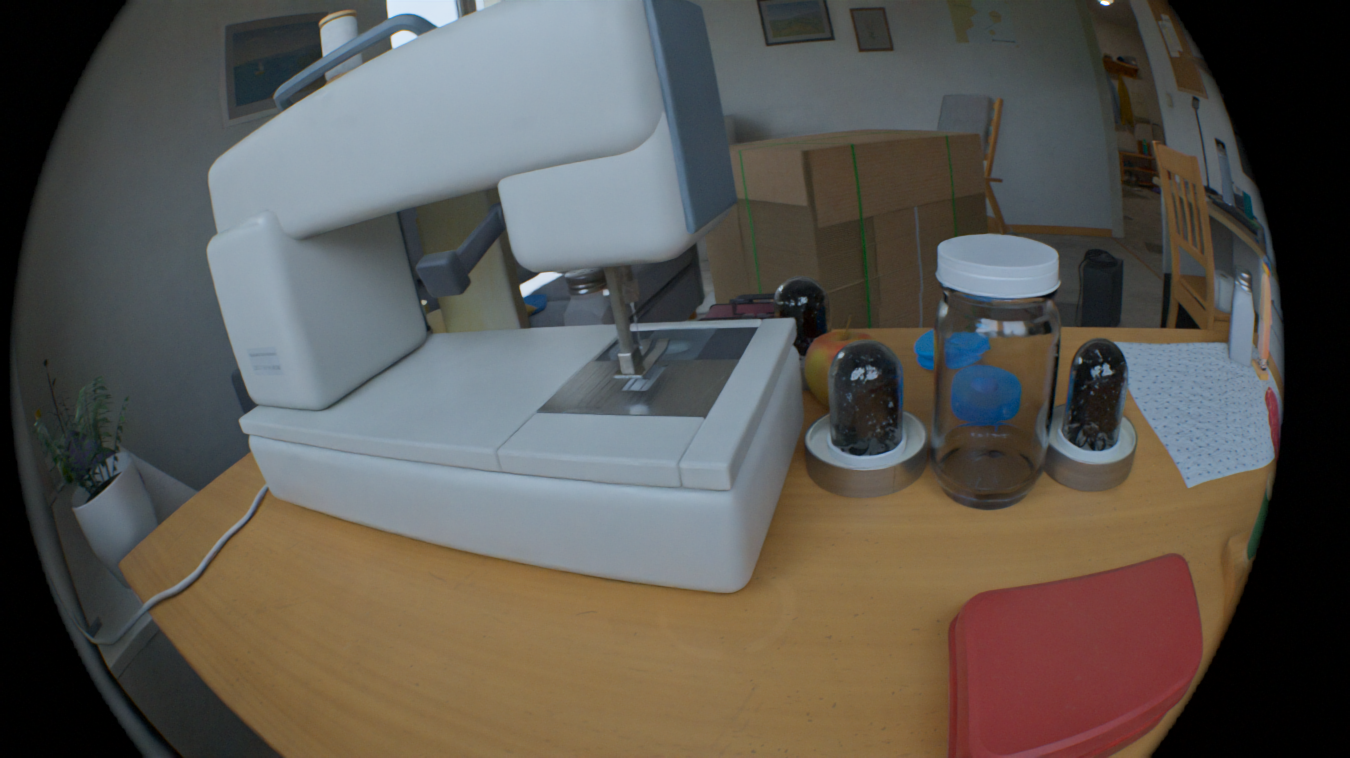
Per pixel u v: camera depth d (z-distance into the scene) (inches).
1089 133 119.53
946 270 10.73
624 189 9.83
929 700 7.77
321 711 9.11
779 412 12.96
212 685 9.27
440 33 9.57
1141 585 6.10
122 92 38.77
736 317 60.41
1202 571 6.65
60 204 32.32
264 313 13.96
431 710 9.35
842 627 9.92
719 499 10.06
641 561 11.20
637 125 9.20
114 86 36.44
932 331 19.34
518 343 17.26
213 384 62.10
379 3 82.81
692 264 111.78
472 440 12.04
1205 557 6.91
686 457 10.11
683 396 12.25
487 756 8.30
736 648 10.05
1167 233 57.44
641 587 12.09
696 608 11.24
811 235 65.09
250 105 62.60
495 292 20.40
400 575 13.43
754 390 11.93
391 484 13.31
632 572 11.43
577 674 10.05
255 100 63.25
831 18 137.69
